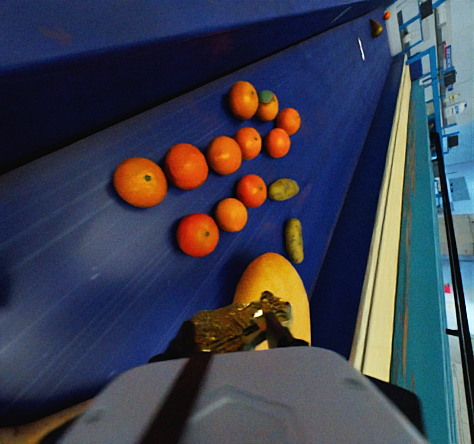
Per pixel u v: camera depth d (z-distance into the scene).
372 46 1.310
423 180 0.899
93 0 0.109
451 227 1.141
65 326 0.170
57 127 0.150
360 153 0.898
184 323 0.140
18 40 0.087
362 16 1.152
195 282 0.261
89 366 0.180
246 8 0.205
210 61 0.237
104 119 0.189
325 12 0.423
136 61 0.142
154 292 0.224
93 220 0.189
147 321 0.217
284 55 0.473
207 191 0.286
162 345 0.226
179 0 0.148
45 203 0.167
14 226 0.154
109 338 0.192
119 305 0.199
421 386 0.438
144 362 0.212
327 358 0.071
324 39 0.675
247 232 0.338
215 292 0.283
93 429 0.052
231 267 0.307
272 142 0.356
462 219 2.582
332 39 0.735
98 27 0.109
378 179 0.692
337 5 0.439
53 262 0.168
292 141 0.470
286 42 0.433
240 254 0.323
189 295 0.254
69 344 0.171
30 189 0.162
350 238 0.559
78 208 0.182
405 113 1.347
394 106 1.119
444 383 0.424
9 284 0.150
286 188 0.374
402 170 0.984
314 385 0.058
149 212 0.227
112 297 0.196
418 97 1.620
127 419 0.053
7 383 0.146
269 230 0.382
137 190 0.182
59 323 0.168
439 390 0.420
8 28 0.086
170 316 0.235
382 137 0.915
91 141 0.193
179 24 0.146
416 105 1.528
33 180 0.163
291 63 0.495
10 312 0.150
